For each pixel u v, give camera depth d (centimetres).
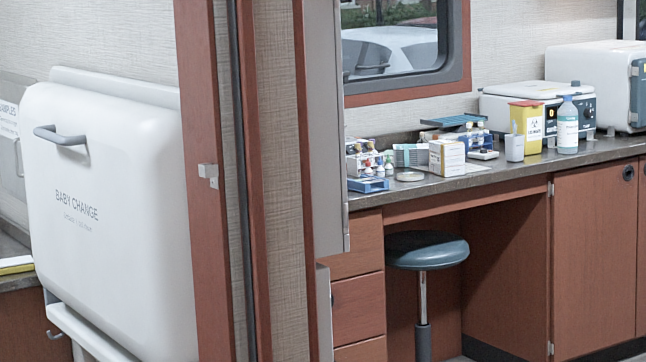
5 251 294.0
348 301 331.2
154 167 186.1
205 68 164.8
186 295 191.6
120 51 218.9
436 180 341.5
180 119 187.3
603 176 385.4
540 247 380.8
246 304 171.6
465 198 353.6
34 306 272.2
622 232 395.8
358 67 398.9
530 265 386.9
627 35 470.2
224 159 167.1
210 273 174.9
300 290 178.9
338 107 183.4
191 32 167.2
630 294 403.8
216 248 171.4
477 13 416.8
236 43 160.9
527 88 400.1
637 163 394.3
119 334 210.6
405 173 346.7
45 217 241.3
